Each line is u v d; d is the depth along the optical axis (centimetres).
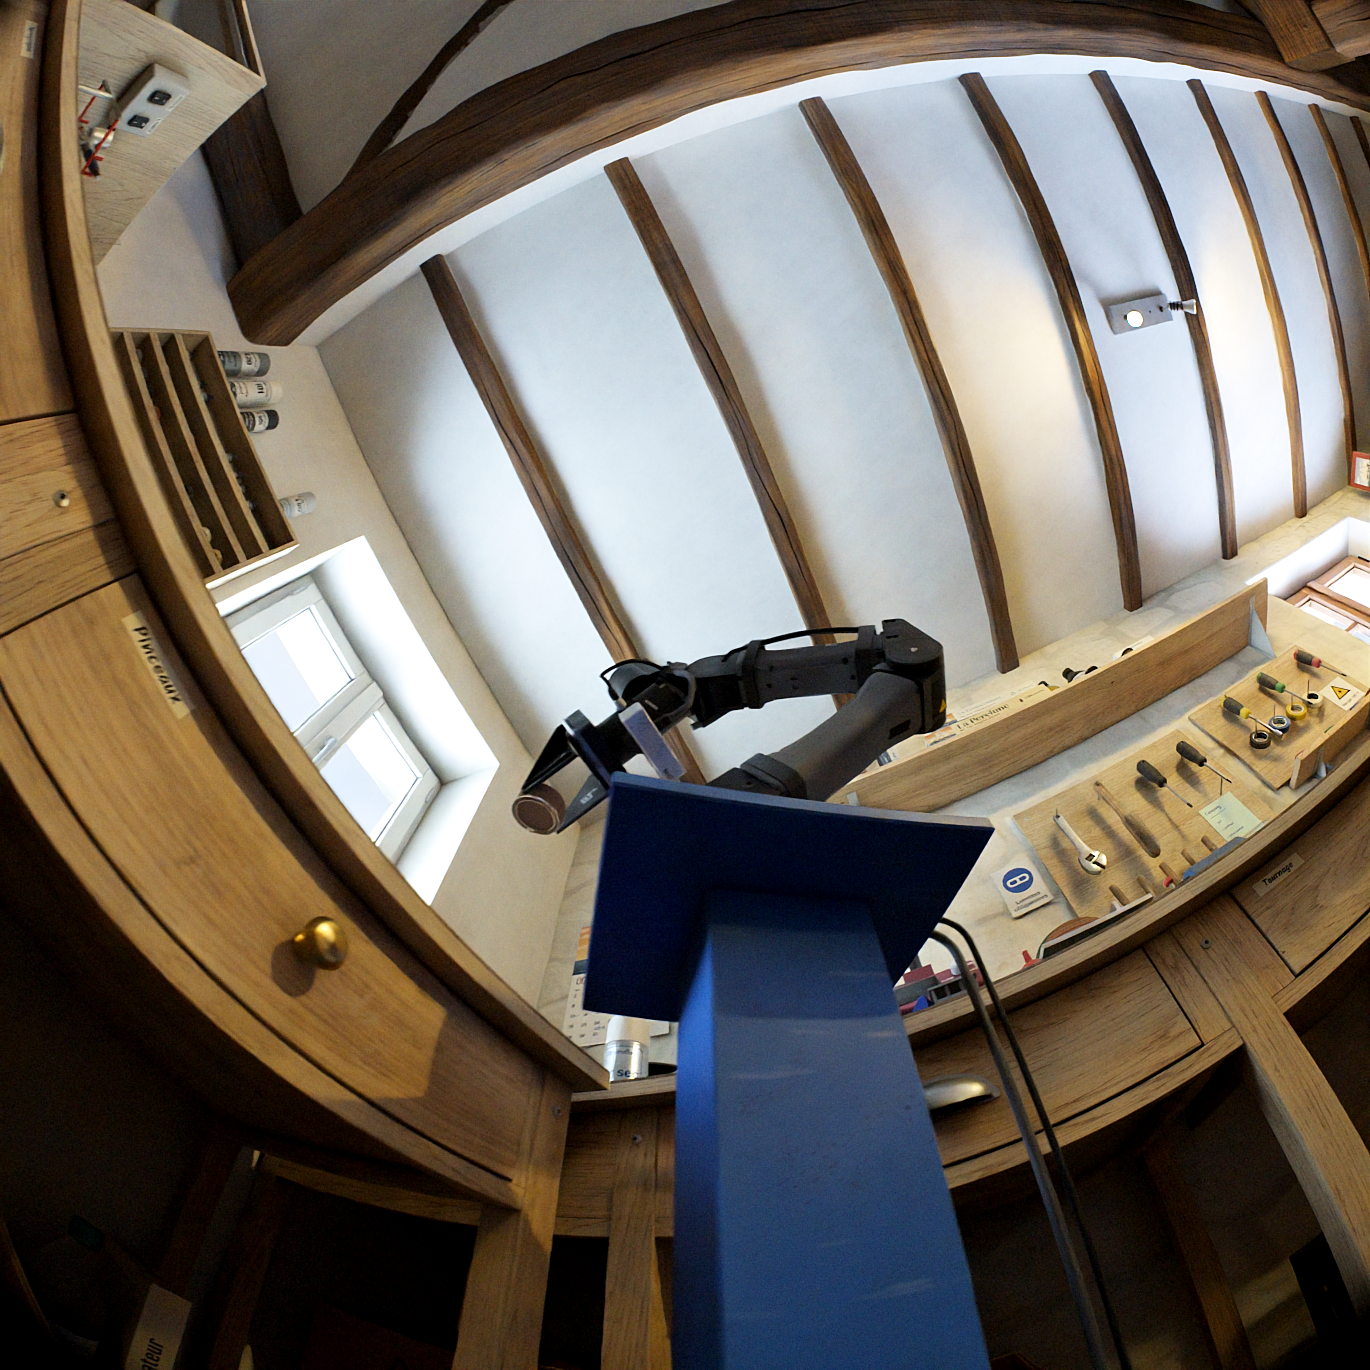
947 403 141.8
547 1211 30.0
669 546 162.2
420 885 120.8
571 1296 54.7
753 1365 7.9
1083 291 128.8
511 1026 38.6
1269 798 82.5
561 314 136.1
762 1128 17.5
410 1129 25.8
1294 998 23.2
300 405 122.9
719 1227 13.2
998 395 143.8
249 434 101.5
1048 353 137.8
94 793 16.9
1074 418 145.2
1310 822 33.7
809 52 81.7
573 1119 45.5
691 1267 14.0
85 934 20.8
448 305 130.0
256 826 26.9
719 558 163.6
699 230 127.5
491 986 37.3
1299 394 132.1
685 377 143.8
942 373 138.7
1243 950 30.1
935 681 54.0
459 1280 54.6
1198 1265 21.5
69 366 17.9
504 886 142.1
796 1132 17.4
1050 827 112.5
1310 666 97.9
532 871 158.6
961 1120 32.5
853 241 128.0
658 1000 35.5
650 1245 30.5
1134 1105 25.7
